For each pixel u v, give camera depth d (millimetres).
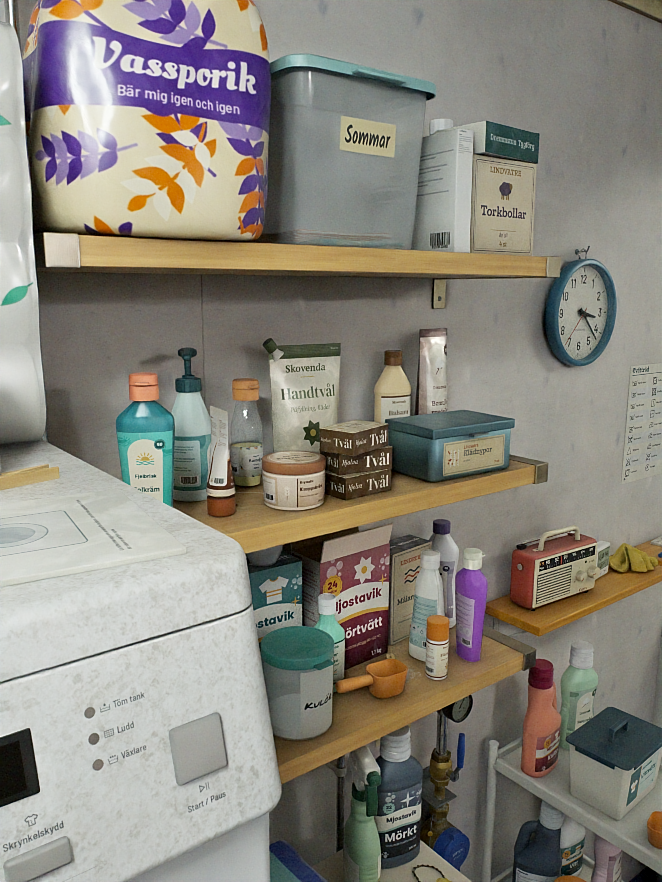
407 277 1262
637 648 2033
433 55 1253
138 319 1010
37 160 709
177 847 378
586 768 1474
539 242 1501
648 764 1479
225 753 395
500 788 1732
